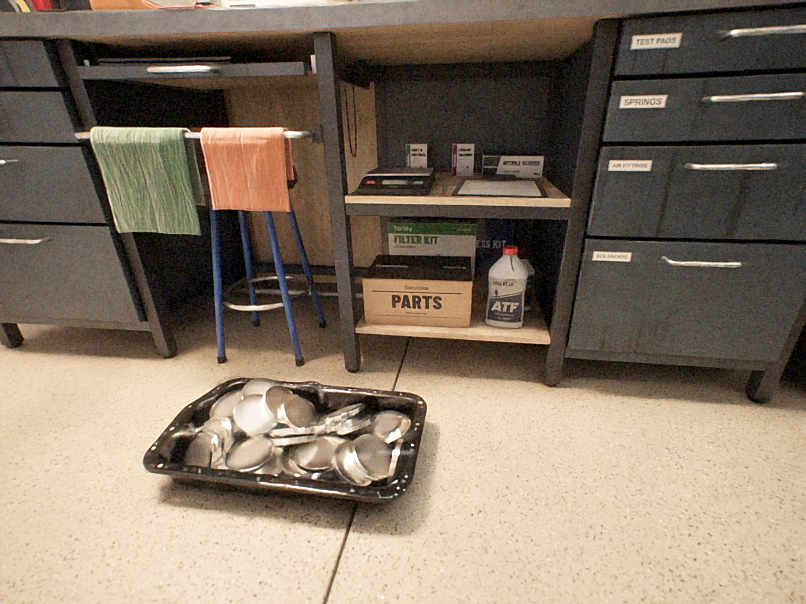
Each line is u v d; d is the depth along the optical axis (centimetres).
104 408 106.1
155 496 80.7
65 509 78.6
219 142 86.9
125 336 142.4
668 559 68.4
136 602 63.2
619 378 116.2
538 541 71.2
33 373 121.8
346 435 95.1
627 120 81.2
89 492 82.0
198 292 143.7
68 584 66.0
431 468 86.6
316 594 63.6
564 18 76.4
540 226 147.4
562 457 89.0
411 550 69.9
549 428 97.5
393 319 114.2
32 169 104.3
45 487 83.4
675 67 76.6
